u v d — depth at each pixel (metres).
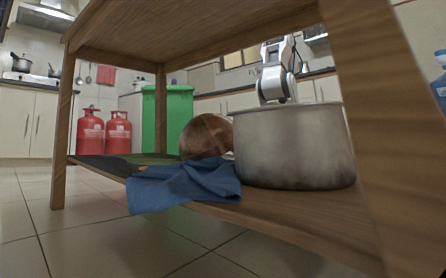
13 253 0.535
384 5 0.166
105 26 0.954
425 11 1.701
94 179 1.500
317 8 0.748
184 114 1.942
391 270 0.138
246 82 3.056
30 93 1.910
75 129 2.076
